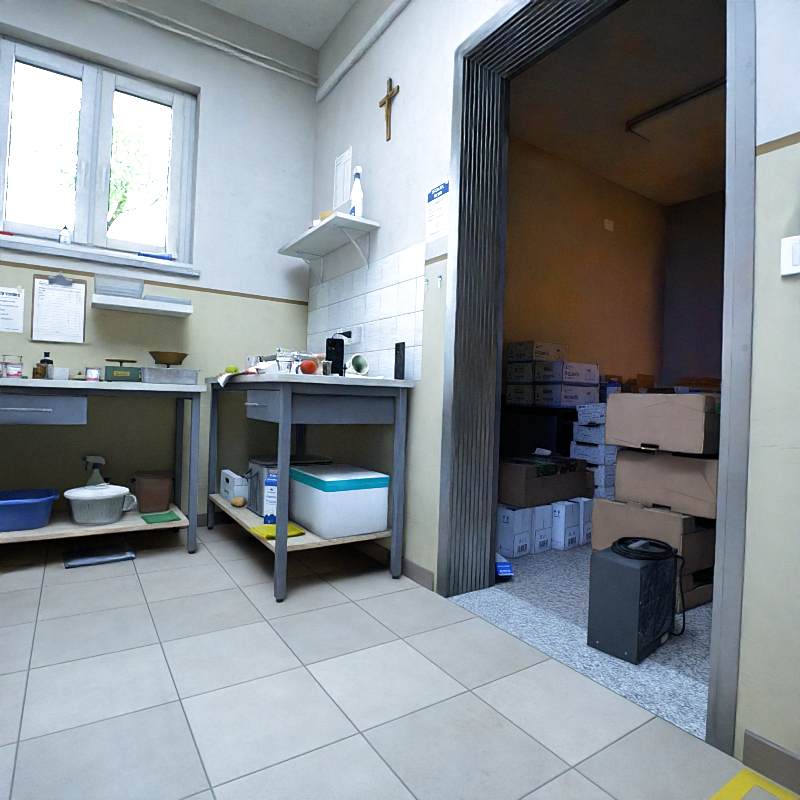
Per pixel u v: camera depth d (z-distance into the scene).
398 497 2.118
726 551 1.107
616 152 4.350
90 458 2.429
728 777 1.017
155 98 2.735
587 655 1.522
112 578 2.002
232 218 2.904
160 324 2.702
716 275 5.038
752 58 1.084
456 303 1.939
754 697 1.052
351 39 2.780
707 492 1.835
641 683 1.371
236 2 2.786
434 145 2.090
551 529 2.622
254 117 2.962
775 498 1.036
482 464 2.028
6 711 1.145
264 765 1.021
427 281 2.086
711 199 5.093
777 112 1.048
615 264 4.974
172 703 1.214
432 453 2.040
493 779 1.004
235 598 1.863
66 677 1.298
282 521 1.837
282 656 1.461
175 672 1.350
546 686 1.348
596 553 1.588
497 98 2.043
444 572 1.944
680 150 4.260
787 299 1.028
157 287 2.691
